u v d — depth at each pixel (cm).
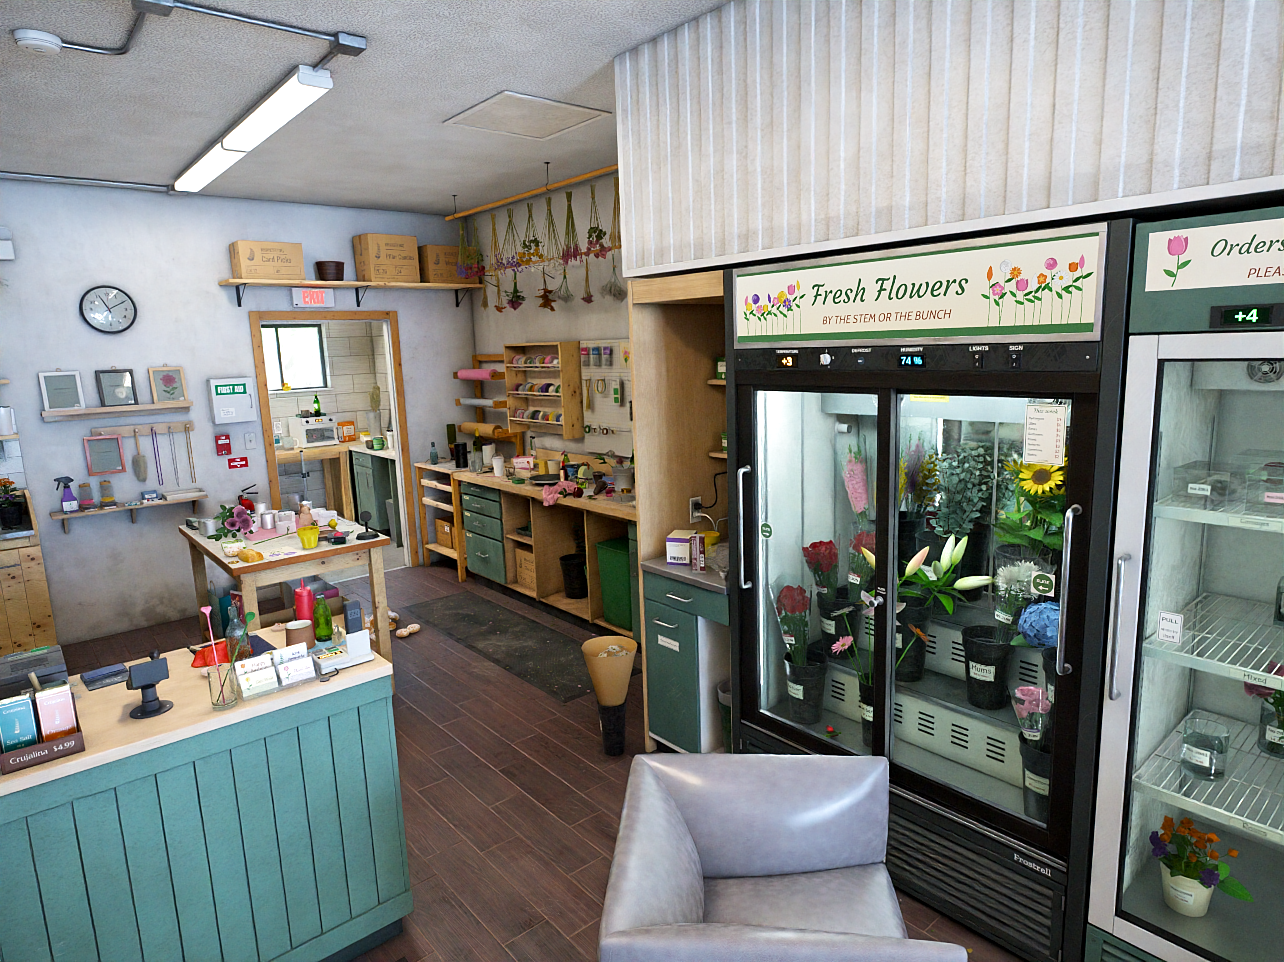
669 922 161.0
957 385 216.5
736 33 257.8
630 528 443.5
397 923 246.6
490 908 257.3
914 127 215.7
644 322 322.1
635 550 442.8
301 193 540.2
